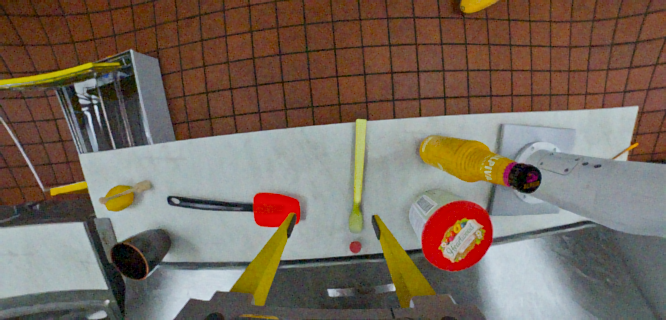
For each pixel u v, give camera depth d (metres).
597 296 0.386
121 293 0.555
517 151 0.395
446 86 1.259
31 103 1.247
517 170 0.187
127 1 1.135
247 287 0.096
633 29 1.183
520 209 0.419
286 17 1.181
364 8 1.174
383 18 1.186
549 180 0.327
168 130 1.250
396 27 1.195
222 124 1.293
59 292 0.529
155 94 1.168
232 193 0.419
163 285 0.424
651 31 1.188
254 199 0.403
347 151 0.405
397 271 0.116
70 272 0.518
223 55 1.216
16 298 0.531
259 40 1.204
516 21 1.178
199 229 0.433
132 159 0.404
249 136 0.398
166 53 1.204
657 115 1.291
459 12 1.174
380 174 0.413
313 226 0.432
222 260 0.447
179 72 1.229
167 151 0.402
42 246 0.501
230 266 0.443
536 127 0.386
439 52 1.221
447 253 0.323
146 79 1.105
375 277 0.421
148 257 0.353
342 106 1.280
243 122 1.292
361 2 1.167
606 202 0.239
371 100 1.274
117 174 0.410
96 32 1.166
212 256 0.445
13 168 1.335
